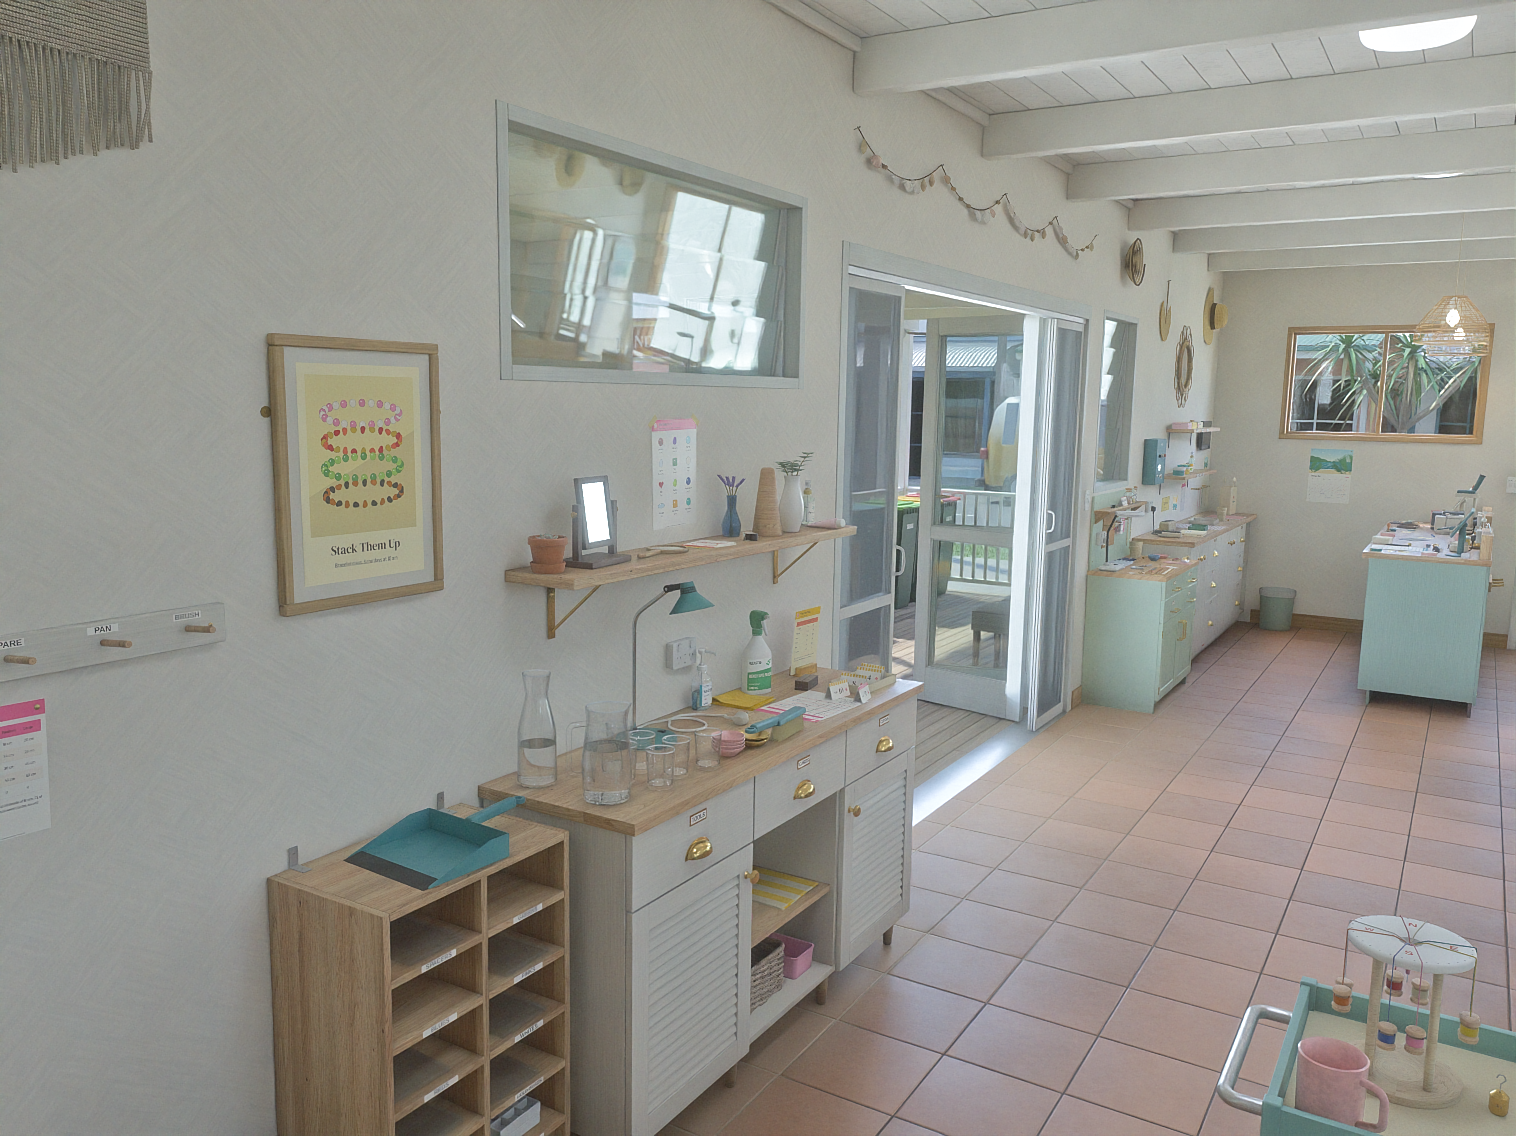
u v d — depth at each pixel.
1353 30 3.230
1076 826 4.992
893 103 4.212
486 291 2.595
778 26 3.516
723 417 3.452
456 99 2.473
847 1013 3.443
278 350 2.138
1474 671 6.825
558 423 2.836
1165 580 6.690
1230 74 4.285
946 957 3.799
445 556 2.561
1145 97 4.597
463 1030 2.363
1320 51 3.999
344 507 2.304
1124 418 7.490
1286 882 4.451
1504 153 5.018
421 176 2.411
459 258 2.519
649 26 2.997
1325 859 4.685
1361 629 9.349
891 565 4.609
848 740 3.364
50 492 1.843
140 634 1.967
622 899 2.533
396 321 2.389
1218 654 8.485
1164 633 6.817
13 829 1.841
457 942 2.265
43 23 1.757
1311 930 4.049
